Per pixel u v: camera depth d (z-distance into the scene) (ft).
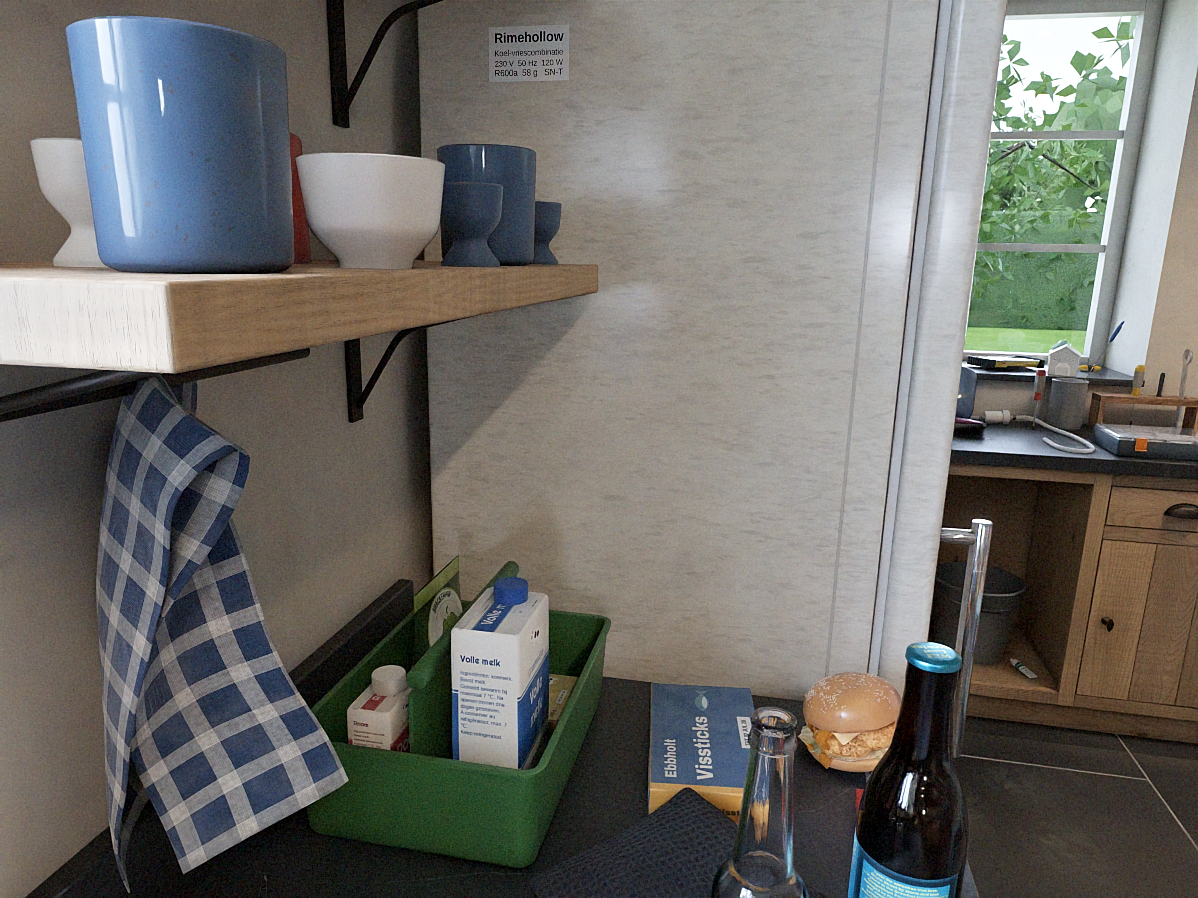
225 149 1.073
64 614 1.769
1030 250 10.002
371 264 1.621
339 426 2.854
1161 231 8.810
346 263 1.633
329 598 2.868
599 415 3.190
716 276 2.979
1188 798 7.404
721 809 2.422
